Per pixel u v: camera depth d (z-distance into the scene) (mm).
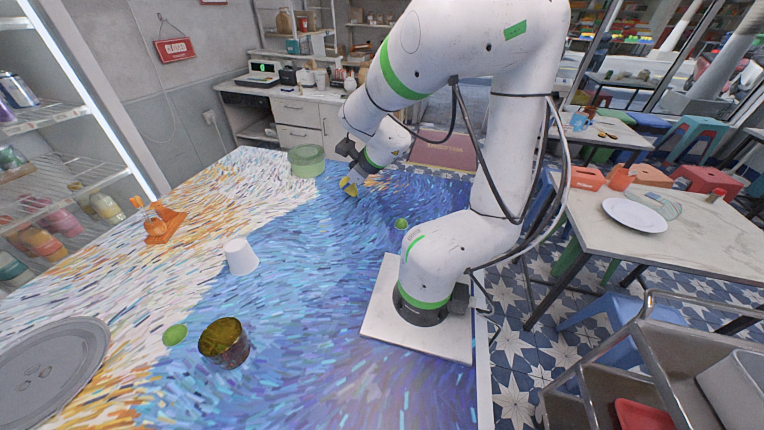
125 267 745
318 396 522
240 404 507
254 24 2277
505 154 501
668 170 3043
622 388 876
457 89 373
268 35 2356
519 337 1452
